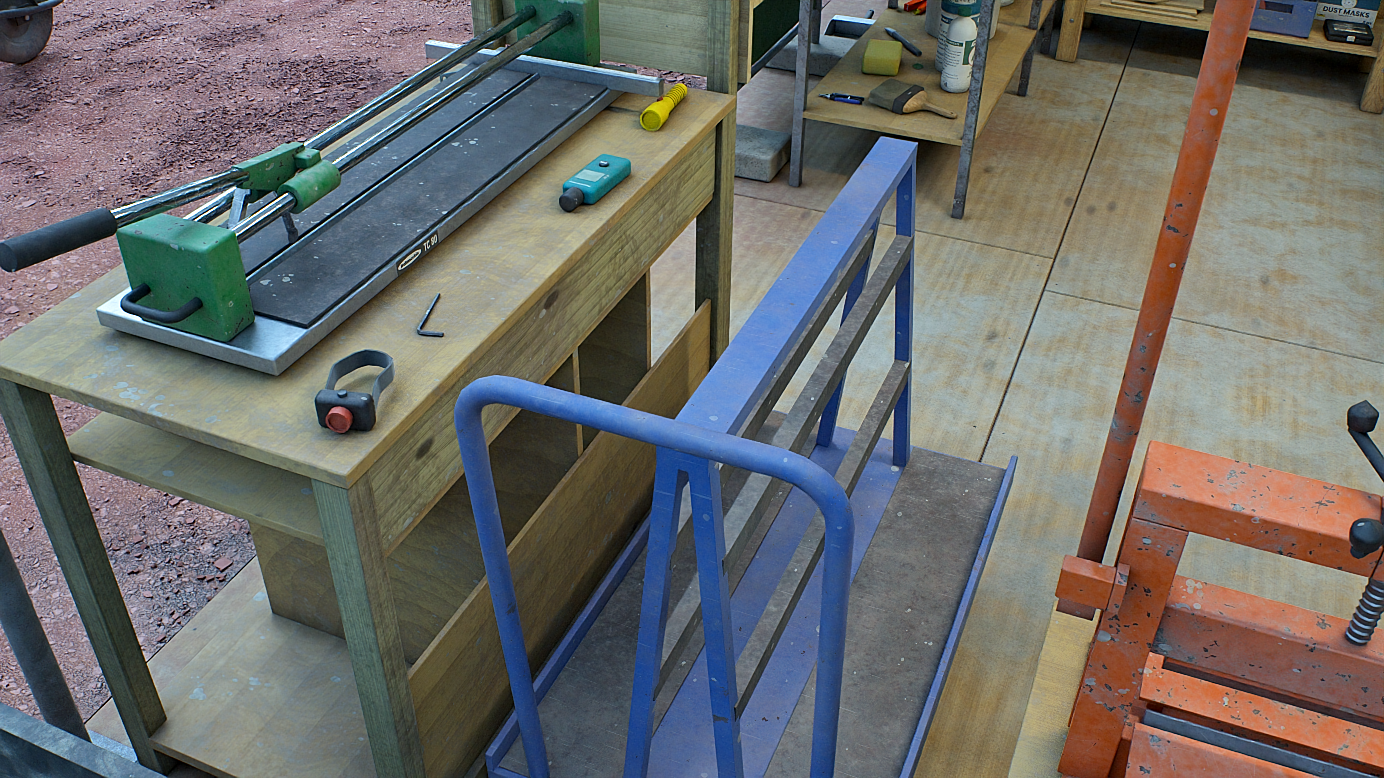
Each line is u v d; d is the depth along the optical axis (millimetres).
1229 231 3497
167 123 4039
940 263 3323
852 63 3861
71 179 3695
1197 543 2429
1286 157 3914
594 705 1815
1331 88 4409
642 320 2133
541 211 1822
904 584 2026
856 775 1718
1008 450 2666
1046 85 4371
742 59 2208
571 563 2044
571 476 1957
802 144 3612
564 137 1988
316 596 2028
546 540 1925
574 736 1768
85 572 1687
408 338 1542
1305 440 2704
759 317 1529
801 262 1642
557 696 1828
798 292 1579
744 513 1463
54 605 2257
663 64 2276
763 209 3565
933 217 3538
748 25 2168
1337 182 3772
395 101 1819
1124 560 1252
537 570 1920
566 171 1932
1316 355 2981
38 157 3821
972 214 3556
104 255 3320
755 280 3238
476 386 1225
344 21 4842
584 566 2102
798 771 1723
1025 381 2877
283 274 1581
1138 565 1248
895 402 2110
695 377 2417
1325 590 2323
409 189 1779
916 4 4324
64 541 1660
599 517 2114
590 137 2036
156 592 2294
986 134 4015
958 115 3540
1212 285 3248
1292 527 1155
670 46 2250
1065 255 3368
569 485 1958
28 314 3075
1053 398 2824
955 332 3046
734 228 3469
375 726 1591
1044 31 4585
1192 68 4538
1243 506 1175
